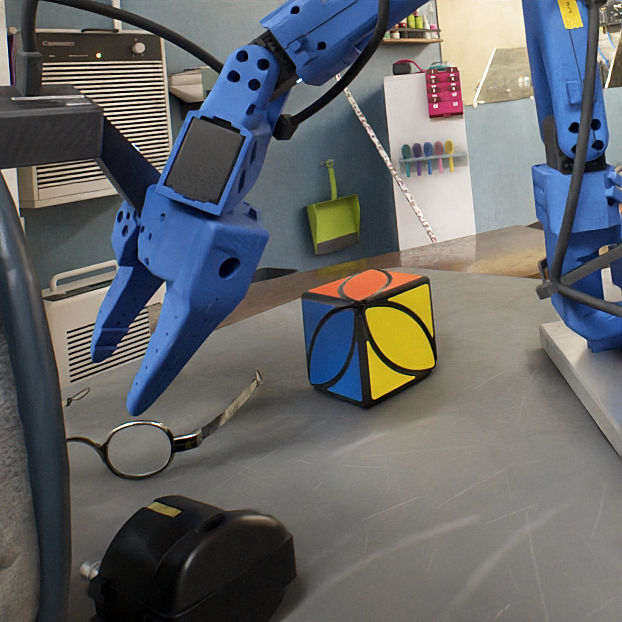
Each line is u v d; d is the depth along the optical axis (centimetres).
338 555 24.0
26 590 11.8
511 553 23.2
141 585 19.2
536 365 38.8
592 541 23.4
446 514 25.8
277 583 20.4
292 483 29.1
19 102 27.0
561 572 22.0
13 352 12.5
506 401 34.7
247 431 34.3
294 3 31.1
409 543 24.3
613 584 21.3
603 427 30.0
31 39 27.8
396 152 285.4
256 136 30.0
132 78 209.5
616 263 34.5
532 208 419.6
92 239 212.7
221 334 50.5
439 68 291.7
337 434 33.0
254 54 30.4
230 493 28.8
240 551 19.9
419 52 348.9
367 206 308.3
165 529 20.3
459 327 46.6
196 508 21.2
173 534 20.1
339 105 301.2
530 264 185.4
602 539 23.4
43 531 12.2
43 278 200.6
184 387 41.0
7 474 11.7
